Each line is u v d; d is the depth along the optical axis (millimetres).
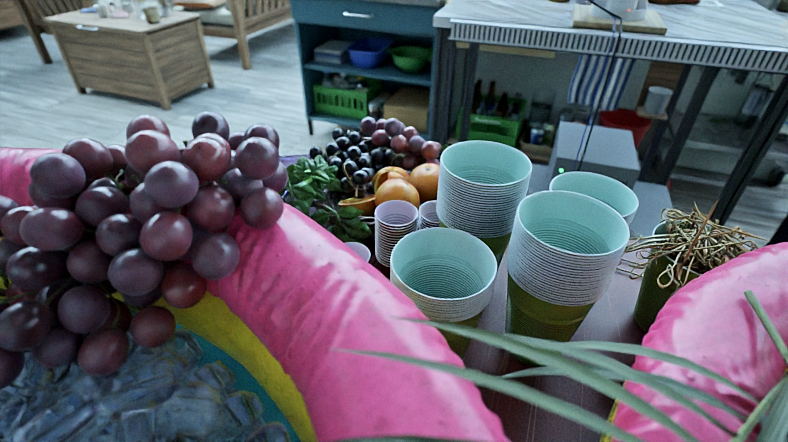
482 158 511
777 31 1032
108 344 283
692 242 448
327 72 2419
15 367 271
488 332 204
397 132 726
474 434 190
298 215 321
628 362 479
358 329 232
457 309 363
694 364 241
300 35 2228
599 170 1404
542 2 1288
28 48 3926
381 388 205
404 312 246
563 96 2336
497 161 506
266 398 379
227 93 3092
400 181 619
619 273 592
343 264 274
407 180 672
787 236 1600
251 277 281
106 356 281
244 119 2739
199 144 274
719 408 211
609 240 407
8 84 3191
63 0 3202
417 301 367
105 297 291
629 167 1373
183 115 2778
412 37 2441
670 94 1652
